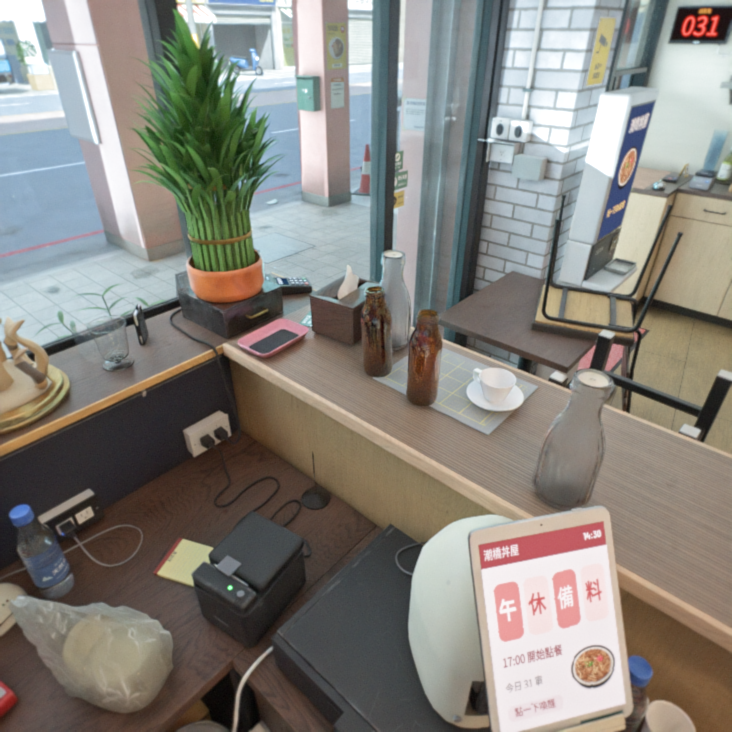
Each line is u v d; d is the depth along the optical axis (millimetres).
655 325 3753
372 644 895
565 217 2568
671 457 971
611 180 2264
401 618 935
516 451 985
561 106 2219
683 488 905
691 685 814
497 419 1062
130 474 1296
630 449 990
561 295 2325
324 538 1203
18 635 1009
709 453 980
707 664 778
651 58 3686
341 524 1238
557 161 2322
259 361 1252
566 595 599
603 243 2513
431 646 745
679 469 945
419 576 785
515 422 1058
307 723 882
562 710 593
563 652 595
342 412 1085
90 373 1217
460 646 690
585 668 601
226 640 1002
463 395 1132
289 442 1377
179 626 1025
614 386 3056
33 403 1071
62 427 1117
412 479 1081
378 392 1145
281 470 1390
